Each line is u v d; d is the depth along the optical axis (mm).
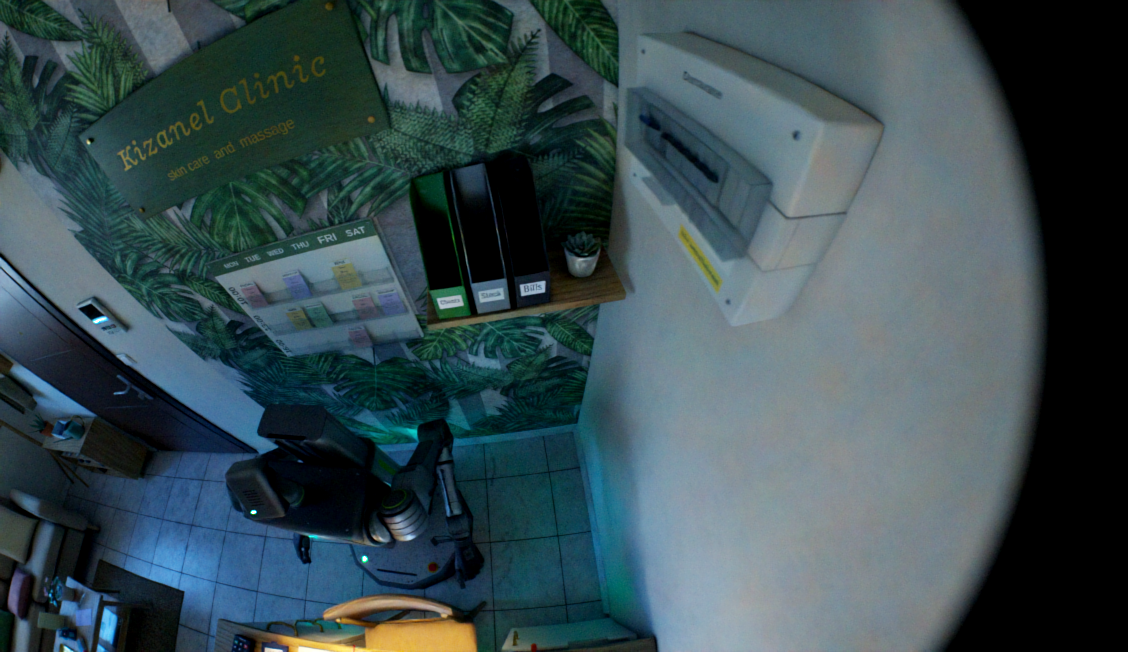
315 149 669
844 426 211
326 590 1536
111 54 462
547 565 1422
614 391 1026
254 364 1321
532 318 1114
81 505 2136
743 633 319
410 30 515
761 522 329
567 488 1634
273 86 562
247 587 1591
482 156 707
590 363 1318
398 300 1017
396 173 736
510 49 539
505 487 1717
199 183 705
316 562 1644
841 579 180
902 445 145
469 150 697
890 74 110
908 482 133
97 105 534
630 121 576
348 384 1430
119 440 2068
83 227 774
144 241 836
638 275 713
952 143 81
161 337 1189
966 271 91
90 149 594
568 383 1446
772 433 321
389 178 745
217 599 1555
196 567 1700
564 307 775
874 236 167
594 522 1459
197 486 2087
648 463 768
